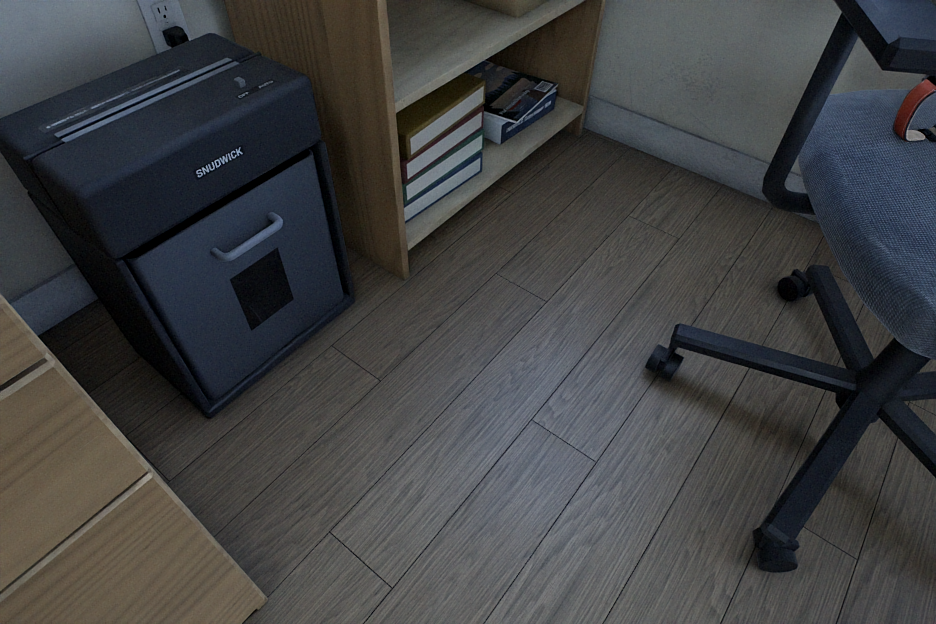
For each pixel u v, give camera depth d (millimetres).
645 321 1117
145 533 483
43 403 350
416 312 1124
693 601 789
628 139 1495
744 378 1032
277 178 835
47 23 862
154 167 670
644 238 1273
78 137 685
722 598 792
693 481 904
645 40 1325
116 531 454
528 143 1352
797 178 1284
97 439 396
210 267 815
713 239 1274
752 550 835
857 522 863
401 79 969
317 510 866
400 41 1062
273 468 909
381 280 1179
